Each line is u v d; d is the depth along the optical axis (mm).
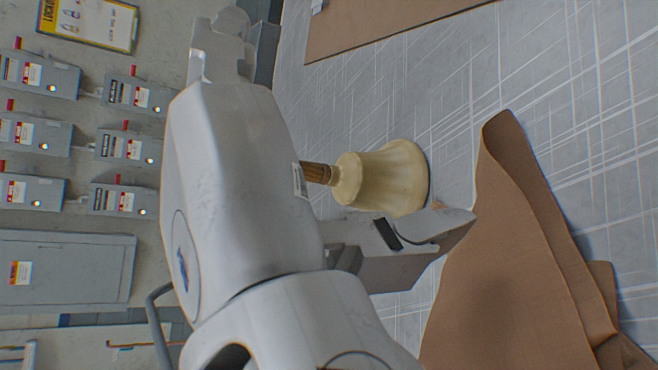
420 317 310
